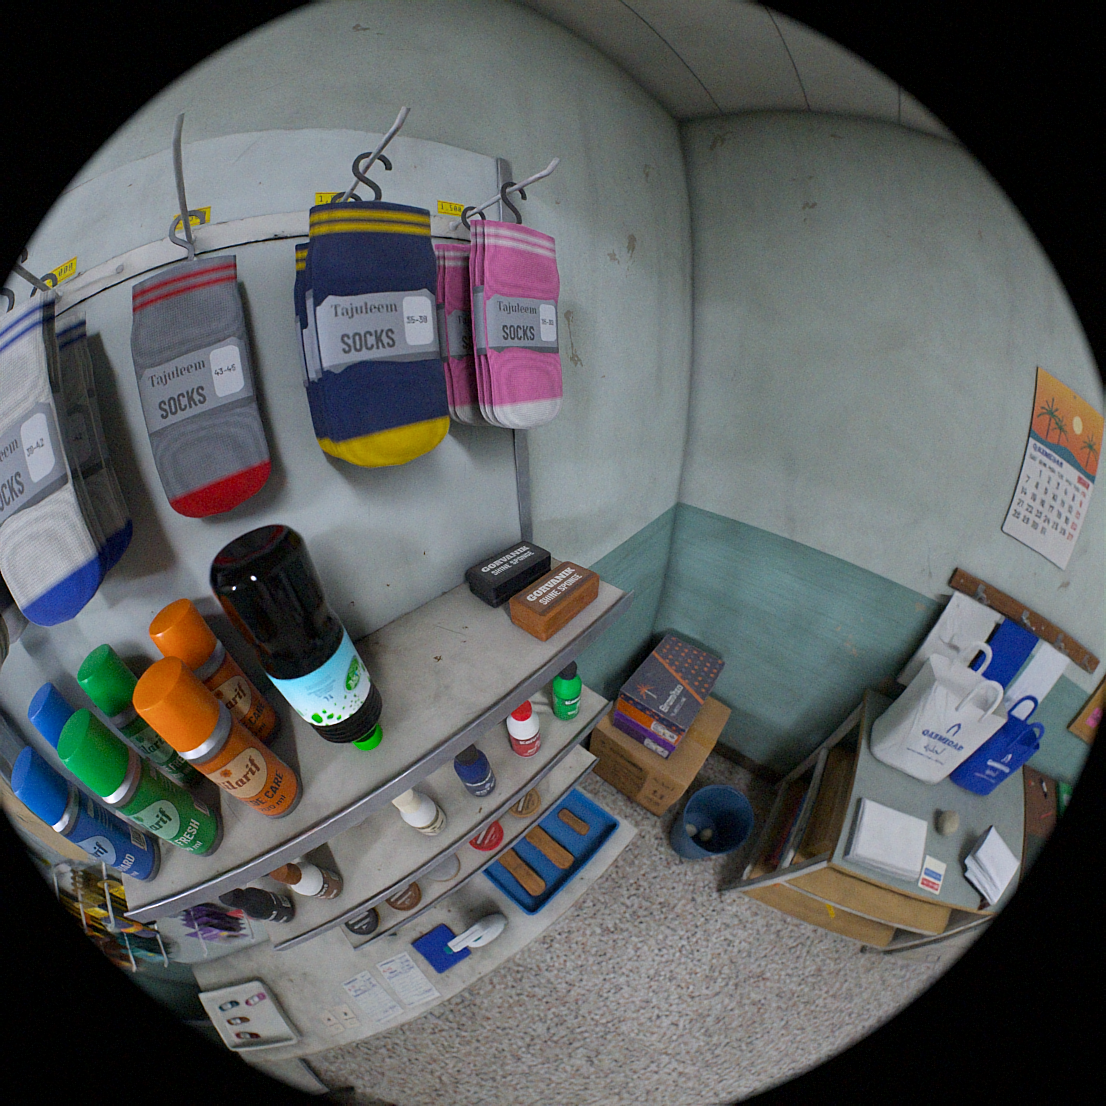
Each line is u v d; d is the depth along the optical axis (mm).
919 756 376
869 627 656
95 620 125
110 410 106
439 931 454
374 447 199
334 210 111
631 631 1112
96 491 96
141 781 86
